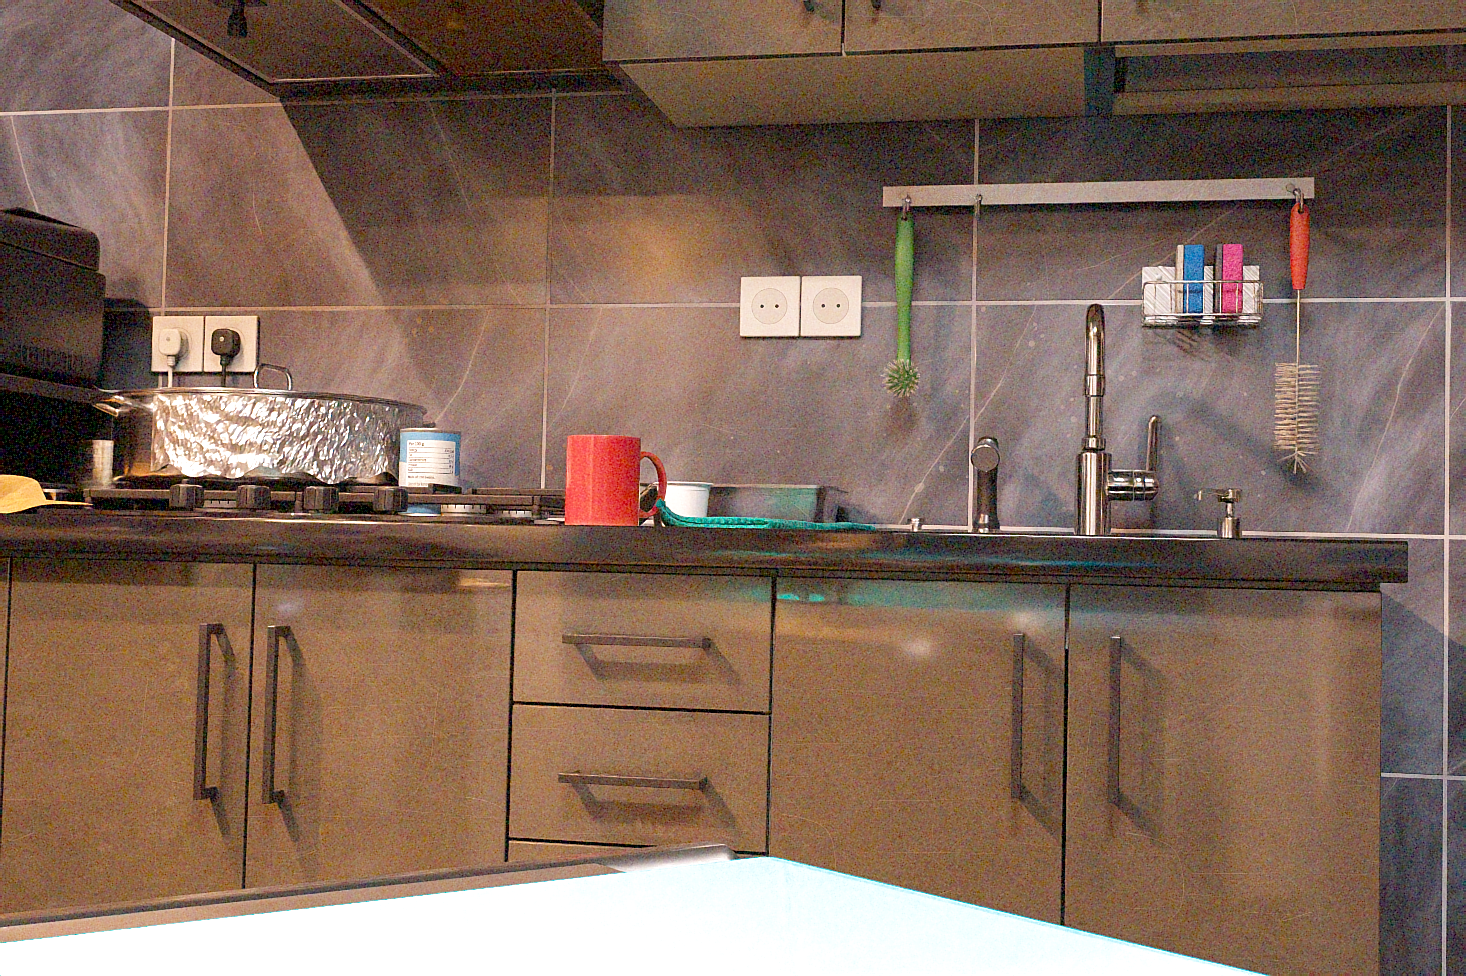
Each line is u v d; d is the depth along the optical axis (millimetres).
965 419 2317
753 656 1756
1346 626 1640
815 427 2358
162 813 1883
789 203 2380
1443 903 2166
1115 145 2292
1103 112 2278
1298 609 1650
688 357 2400
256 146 2550
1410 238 2210
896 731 1723
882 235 2351
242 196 2551
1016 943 367
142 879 1884
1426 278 2204
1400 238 2213
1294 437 2172
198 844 1873
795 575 1772
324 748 1848
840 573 1762
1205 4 1954
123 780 1895
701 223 2405
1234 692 1658
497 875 442
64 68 2622
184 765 1880
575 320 2436
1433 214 2206
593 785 1785
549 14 2132
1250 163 2256
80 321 2423
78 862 1901
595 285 2432
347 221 2515
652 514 1892
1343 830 1632
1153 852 1667
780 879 435
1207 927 1653
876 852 1722
